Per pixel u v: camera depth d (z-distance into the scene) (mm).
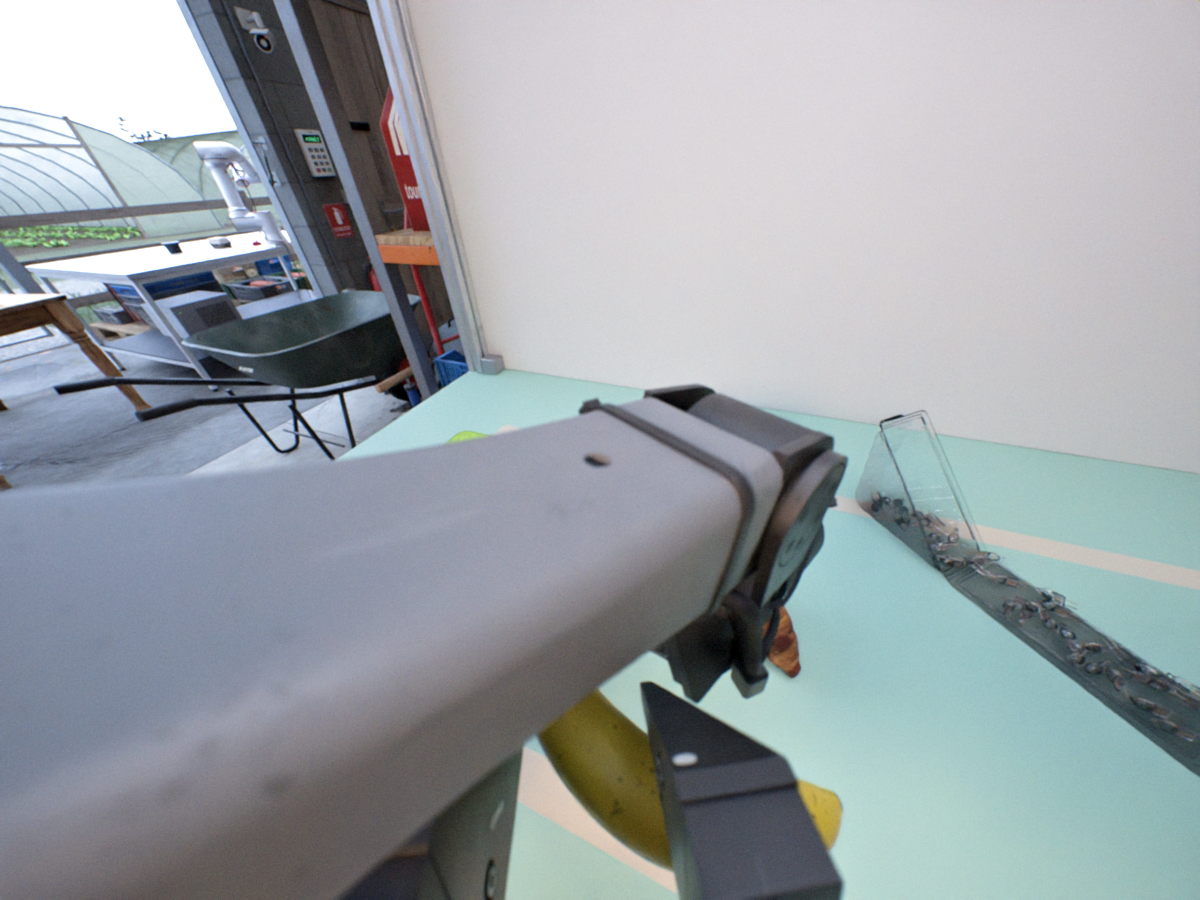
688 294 662
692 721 110
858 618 393
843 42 438
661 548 73
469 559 58
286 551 52
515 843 272
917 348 581
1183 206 415
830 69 454
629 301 709
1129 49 374
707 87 503
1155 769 290
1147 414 525
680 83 510
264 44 1680
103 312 3671
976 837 266
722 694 343
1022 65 402
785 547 126
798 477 125
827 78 459
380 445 680
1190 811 272
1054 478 545
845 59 445
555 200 656
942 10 401
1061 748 303
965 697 333
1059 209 449
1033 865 254
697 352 716
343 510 62
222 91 1802
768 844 71
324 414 2408
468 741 51
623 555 67
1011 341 535
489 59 575
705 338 695
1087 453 577
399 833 50
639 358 769
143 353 2780
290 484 65
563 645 58
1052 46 389
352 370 1871
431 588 52
